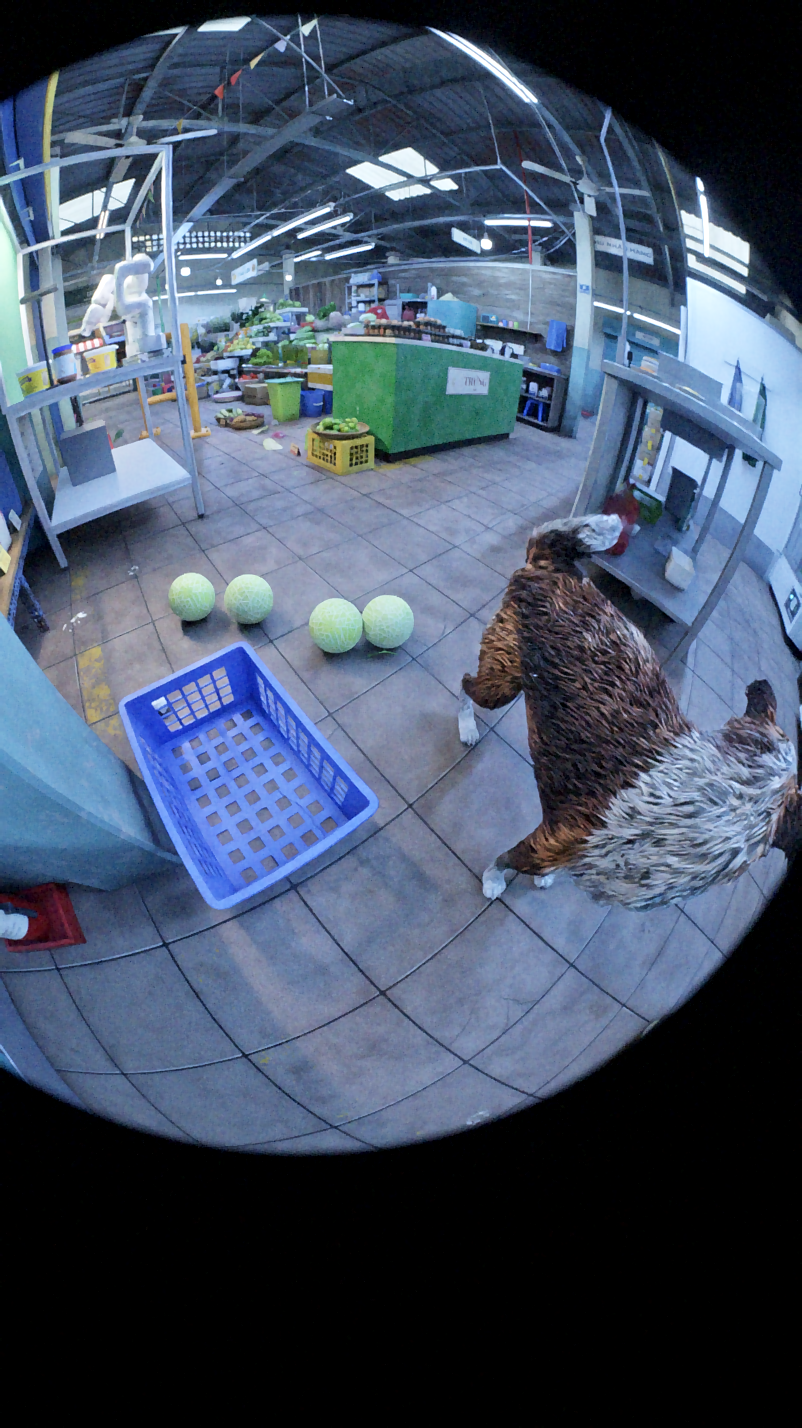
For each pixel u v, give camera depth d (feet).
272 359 13.322
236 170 4.431
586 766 0.915
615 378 2.117
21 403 2.962
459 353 6.395
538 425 11.495
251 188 15.407
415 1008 0.890
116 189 9.629
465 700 2.449
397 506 5.536
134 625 3.589
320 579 4.108
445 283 12.387
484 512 5.395
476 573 4.098
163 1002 0.909
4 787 0.695
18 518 3.695
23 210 1.917
